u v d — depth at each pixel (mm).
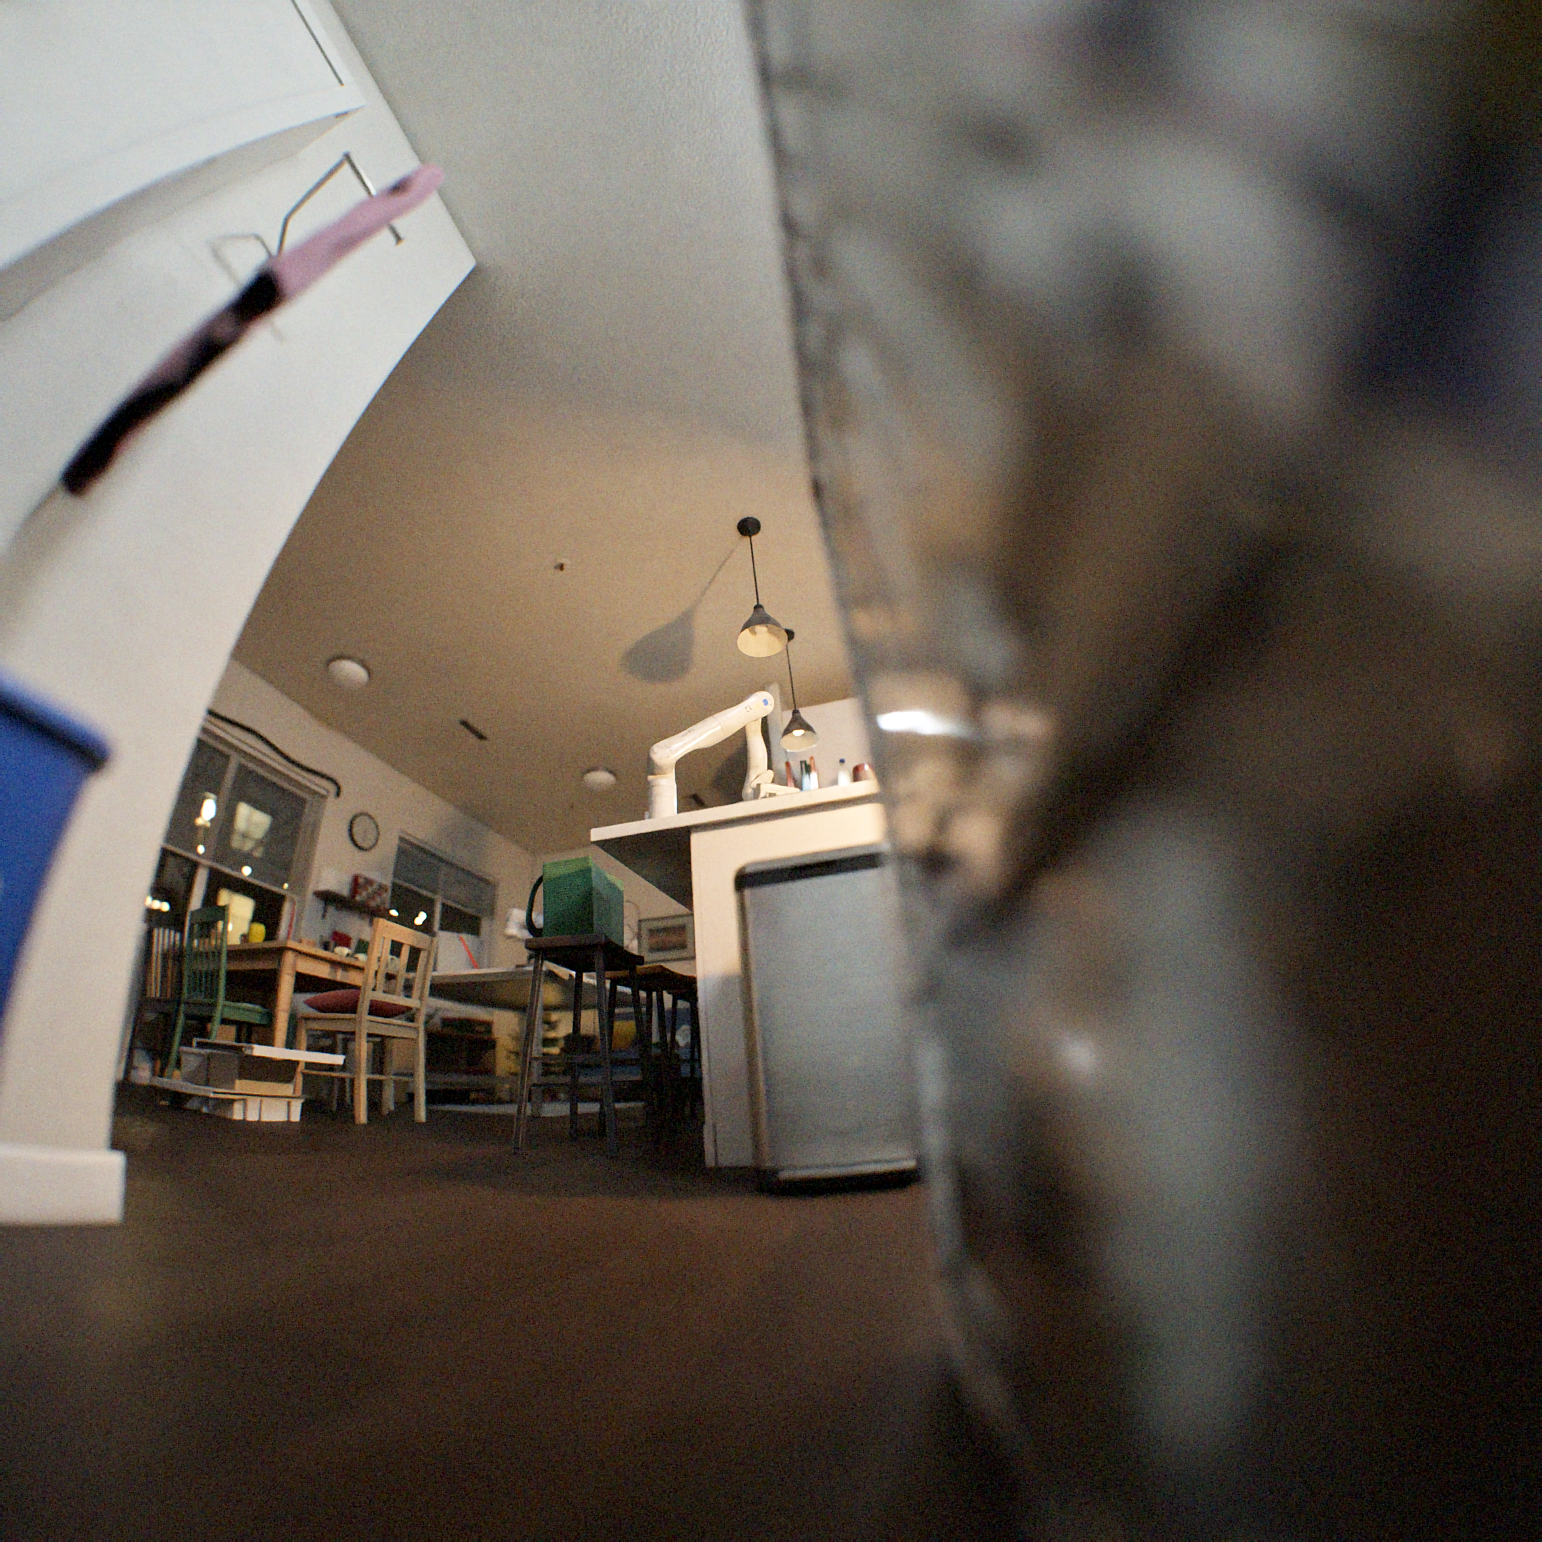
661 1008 2198
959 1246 341
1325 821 55
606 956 1802
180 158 386
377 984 2258
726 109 1232
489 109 1128
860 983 1052
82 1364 160
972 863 222
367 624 3165
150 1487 101
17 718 252
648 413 2267
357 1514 137
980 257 101
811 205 274
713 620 3504
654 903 6049
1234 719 81
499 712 4141
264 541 834
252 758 3370
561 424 2260
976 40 62
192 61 337
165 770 635
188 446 666
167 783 636
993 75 64
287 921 3477
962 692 203
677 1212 827
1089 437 99
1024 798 154
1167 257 50
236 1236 478
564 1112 3203
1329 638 58
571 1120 1844
